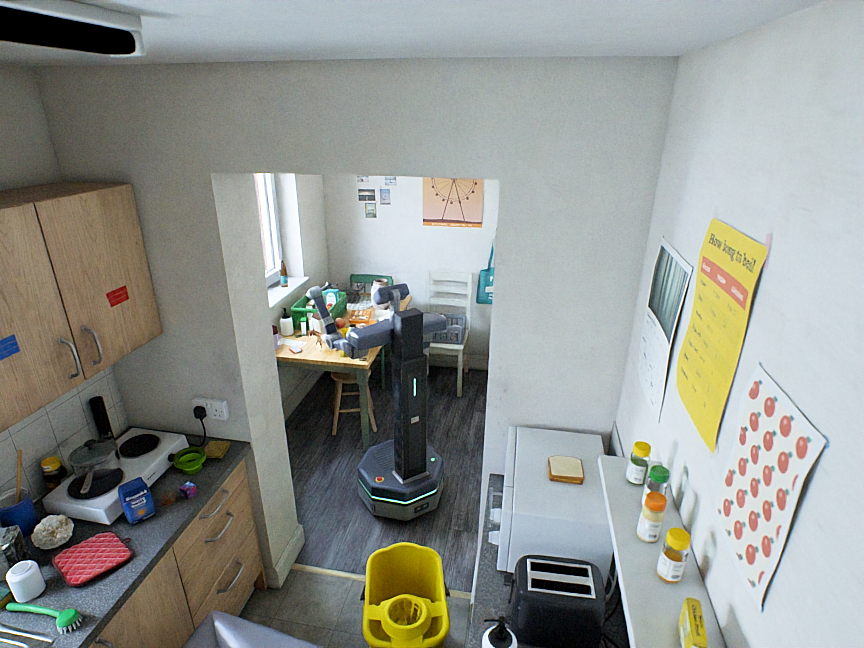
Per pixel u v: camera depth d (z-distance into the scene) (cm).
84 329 167.5
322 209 442.8
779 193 78.0
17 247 143.2
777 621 69.1
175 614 185.1
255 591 257.5
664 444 125.9
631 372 167.6
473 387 449.1
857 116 60.6
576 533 148.4
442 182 419.4
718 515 89.3
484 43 117.6
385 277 453.9
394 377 276.6
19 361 146.6
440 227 434.7
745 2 70.3
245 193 201.4
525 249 168.0
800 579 64.7
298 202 394.5
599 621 131.0
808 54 72.5
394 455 299.7
